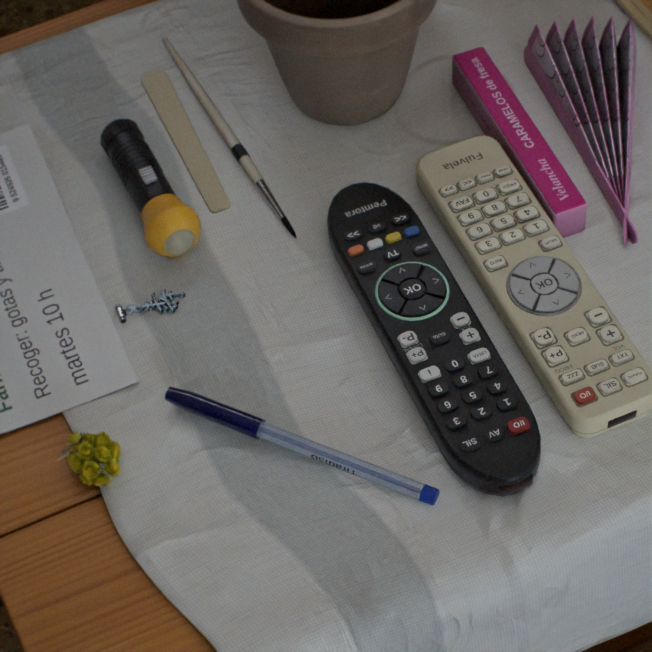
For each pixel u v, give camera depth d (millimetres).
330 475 867
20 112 1005
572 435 881
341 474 868
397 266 912
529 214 932
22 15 2065
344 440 879
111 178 976
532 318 896
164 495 859
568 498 858
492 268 912
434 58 1030
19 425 881
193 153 985
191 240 930
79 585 833
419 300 900
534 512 854
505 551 840
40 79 1020
